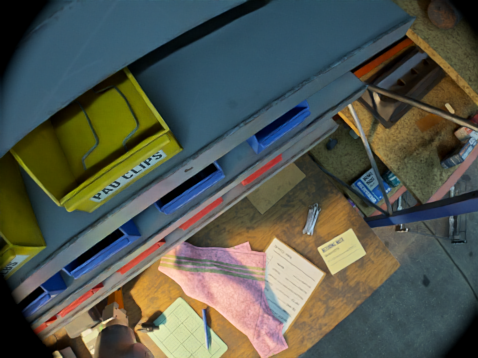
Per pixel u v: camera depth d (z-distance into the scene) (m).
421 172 0.776
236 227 0.844
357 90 0.402
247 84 0.229
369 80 0.874
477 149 0.804
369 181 1.149
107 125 0.212
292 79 0.230
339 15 0.257
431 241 1.680
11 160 0.197
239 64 0.236
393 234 1.700
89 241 0.200
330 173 1.155
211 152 0.214
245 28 0.250
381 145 0.804
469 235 1.685
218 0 0.091
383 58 0.918
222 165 0.363
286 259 0.809
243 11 0.258
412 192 0.761
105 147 0.206
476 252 1.643
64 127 0.213
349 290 0.781
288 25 0.252
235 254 0.810
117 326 0.532
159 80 0.231
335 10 0.260
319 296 0.777
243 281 0.767
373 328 1.515
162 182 0.201
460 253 1.647
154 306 0.767
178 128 0.215
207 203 0.361
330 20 0.255
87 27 0.068
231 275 0.769
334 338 1.503
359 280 0.790
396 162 0.786
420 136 0.815
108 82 0.227
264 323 0.723
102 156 0.204
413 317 1.526
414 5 0.475
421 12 0.469
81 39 0.070
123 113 0.216
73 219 0.191
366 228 0.841
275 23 0.252
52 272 0.198
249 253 0.811
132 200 0.193
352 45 0.244
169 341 0.732
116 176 0.162
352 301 0.770
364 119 0.833
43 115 0.082
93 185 0.159
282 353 0.725
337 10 0.260
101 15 0.068
